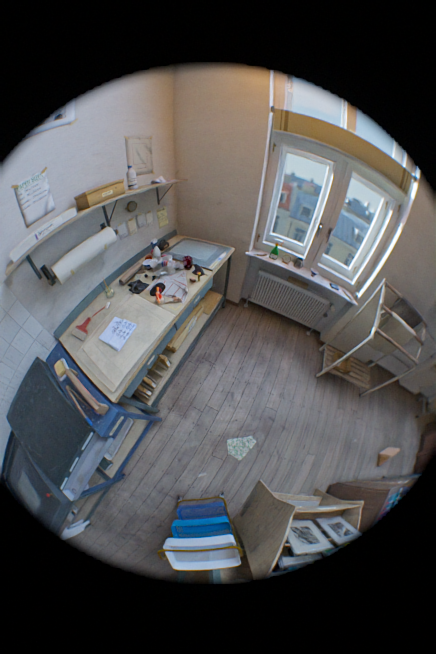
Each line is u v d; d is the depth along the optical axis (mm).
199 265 1219
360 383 1288
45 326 704
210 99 328
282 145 615
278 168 812
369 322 1190
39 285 580
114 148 480
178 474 1015
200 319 1756
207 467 1073
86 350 764
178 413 1389
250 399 1481
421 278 452
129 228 1071
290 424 1295
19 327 493
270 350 1808
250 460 1106
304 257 1343
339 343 1662
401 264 588
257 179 894
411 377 989
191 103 383
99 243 740
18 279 419
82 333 832
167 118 519
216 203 1233
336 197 732
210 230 1505
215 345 1841
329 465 918
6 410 334
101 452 511
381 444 817
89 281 962
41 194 307
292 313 1840
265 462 1079
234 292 2033
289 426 1284
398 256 576
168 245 1441
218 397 1497
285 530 247
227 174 956
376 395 1300
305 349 1810
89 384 668
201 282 1124
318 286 1473
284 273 1608
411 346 867
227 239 1502
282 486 883
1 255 252
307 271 1382
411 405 937
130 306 962
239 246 1502
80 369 764
